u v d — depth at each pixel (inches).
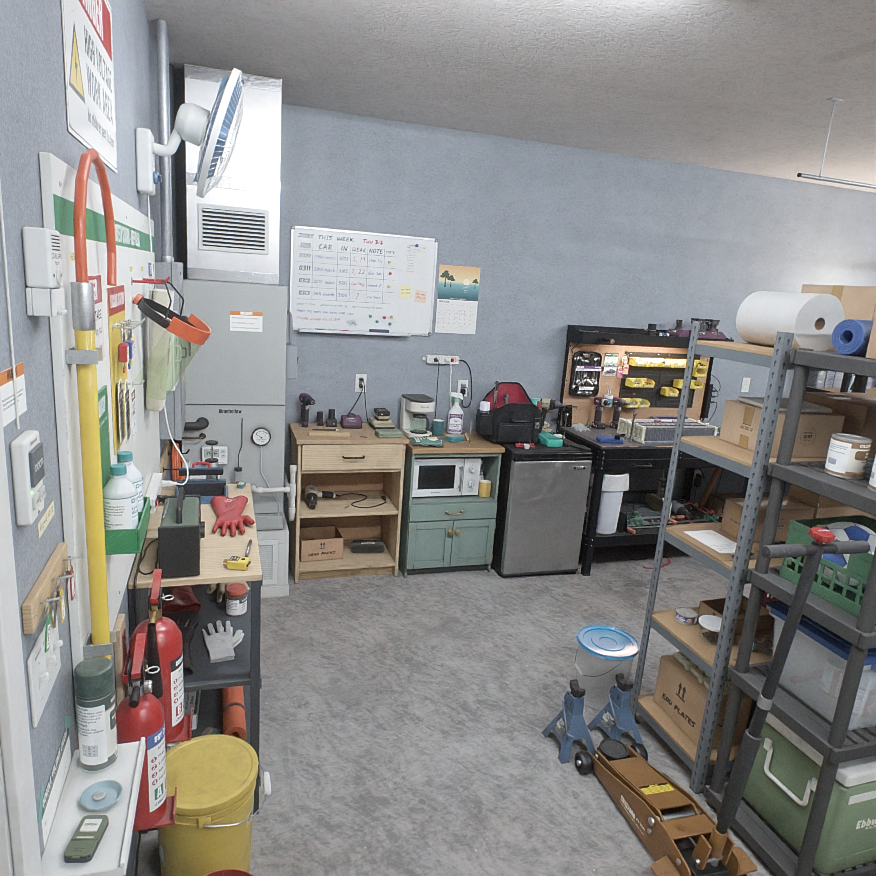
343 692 116.13
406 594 153.99
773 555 63.36
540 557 166.32
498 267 169.28
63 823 42.25
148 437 92.21
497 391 171.25
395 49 105.50
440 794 94.58
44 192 40.46
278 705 111.38
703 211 183.15
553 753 104.63
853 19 82.40
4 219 33.70
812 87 108.91
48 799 41.52
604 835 89.45
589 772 99.86
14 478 34.70
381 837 86.56
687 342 180.65
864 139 139.13
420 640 134.74
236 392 135.24
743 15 83.65
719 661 93.30
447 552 163.40
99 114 59.40
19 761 33.61
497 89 123.03
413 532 159.22
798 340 87.44
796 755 85.57
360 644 131.68
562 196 169.75
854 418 95.51
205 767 76.80
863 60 95.57
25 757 34.63
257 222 130.27
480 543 165.88
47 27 42.12
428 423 161.70
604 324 182.54
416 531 159.66
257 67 120.15
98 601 48.65
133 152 83.15
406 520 160.23
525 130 153.49
